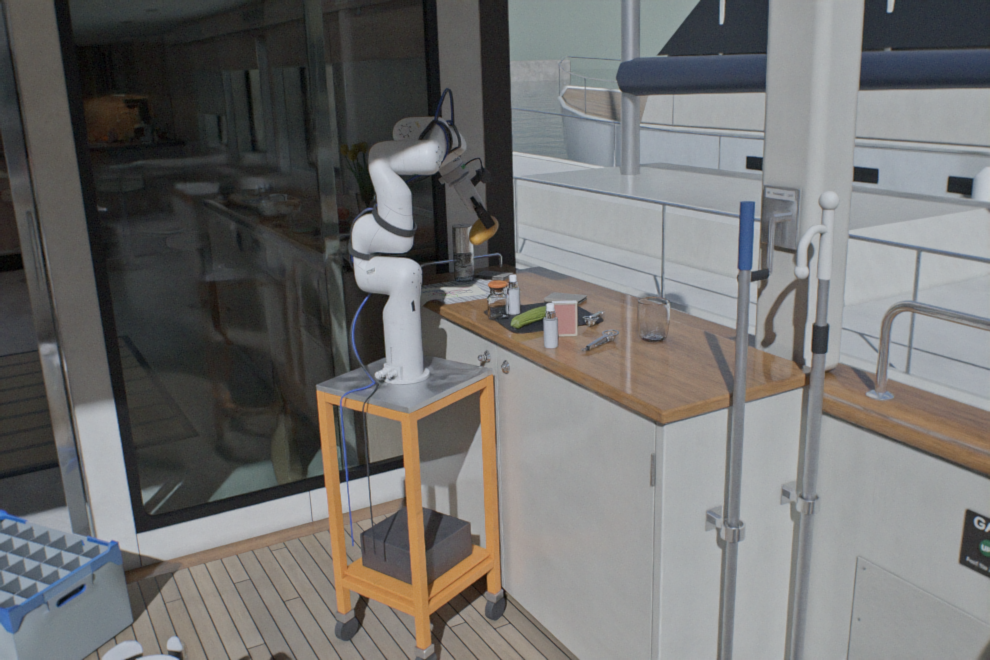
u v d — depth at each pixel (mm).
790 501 2091
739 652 2131
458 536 2493
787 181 2070
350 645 2530
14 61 2471
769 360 2105
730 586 1952
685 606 2002
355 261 2309
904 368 4259
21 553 2619
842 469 2026
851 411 1962
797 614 2098
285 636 2580
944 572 1830
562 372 2135
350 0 3802
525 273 3066
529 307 2628
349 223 4193
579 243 7474
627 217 7117
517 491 2471
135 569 2956
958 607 1813
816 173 2007
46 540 2695
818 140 1987
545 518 2356
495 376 2474
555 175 8605
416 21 3401
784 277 2127
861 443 1967
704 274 6257
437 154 2245
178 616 2690
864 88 6075
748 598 2102
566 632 2357
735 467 1876
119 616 2602
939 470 1803
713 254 6293
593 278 6110
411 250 3520
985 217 6054
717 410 1911
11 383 4821
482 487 2664
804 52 1966
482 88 3184
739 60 6943
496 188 3300
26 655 2322
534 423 2325
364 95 4099
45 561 2531
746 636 2130
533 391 2302
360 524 3209
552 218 8032
